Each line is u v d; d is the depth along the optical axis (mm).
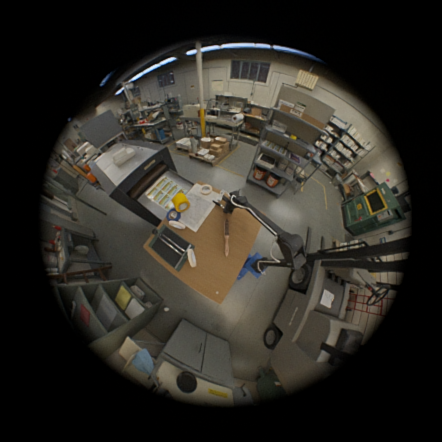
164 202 949
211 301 1244
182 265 619
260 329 1065
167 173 1057
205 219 785
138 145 948
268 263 586
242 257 686
